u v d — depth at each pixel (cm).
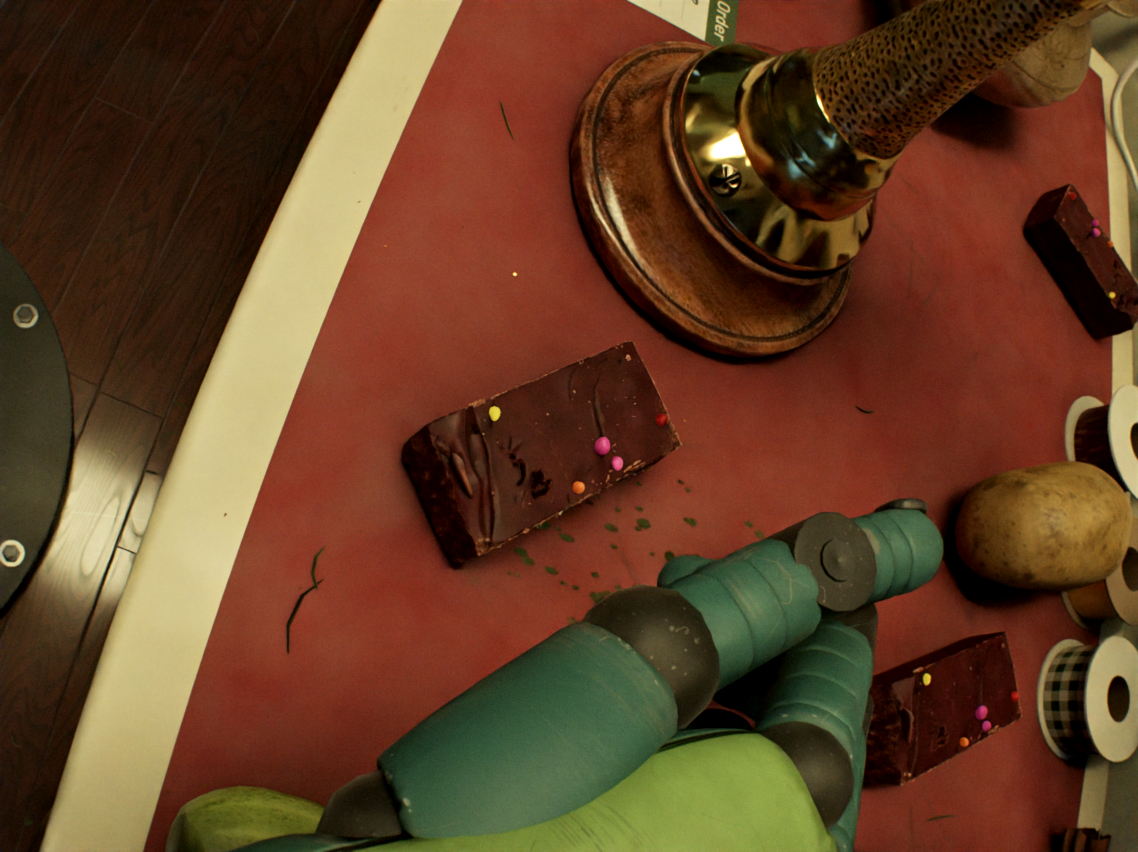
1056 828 45.4
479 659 31.9
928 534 15.7
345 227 32.5
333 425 31.0
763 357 40.9
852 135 31.8
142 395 95.8
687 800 11.1
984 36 26.7
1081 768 47.3
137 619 26.7
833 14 48.9
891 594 15.6
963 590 44.6
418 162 34.4
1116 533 40.1
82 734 25.2
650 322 38.2
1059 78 46.5
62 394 87.4
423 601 31.3
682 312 37.3
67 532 89.3
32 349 86.6
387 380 32.2
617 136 37.0
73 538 89.5
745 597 13.7
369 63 34.2
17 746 82.6
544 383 31.9
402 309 33.0
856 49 30.6
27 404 85.5
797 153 32.7
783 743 12.7
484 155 35.9
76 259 94.5
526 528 30.6
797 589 14.1
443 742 11.2
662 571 20.1
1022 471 42.2
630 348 34.0
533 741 11.0
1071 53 46.1
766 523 39.2
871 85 30.2
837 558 14.6
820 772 12.3
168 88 102.9
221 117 105.7
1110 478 42.3
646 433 33.6
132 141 99.8
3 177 91.7
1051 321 53.4
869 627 16.4
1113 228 60.4
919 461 44.7
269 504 29.4
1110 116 62.7
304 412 30.5
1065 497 39.6
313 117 111.7
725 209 34.3
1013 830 43.6
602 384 33.1
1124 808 48.8
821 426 41.8
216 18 107.4
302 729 28.5
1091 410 52.3
